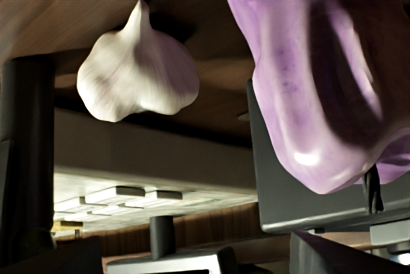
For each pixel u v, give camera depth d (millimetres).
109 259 799
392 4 178
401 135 162
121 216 614
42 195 290
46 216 289
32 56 309
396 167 181
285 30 180
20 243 274
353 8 169
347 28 166
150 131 440
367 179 175
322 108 162
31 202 284
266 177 332
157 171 435
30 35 282
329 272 78
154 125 470
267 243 588
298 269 97
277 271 2963
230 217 816
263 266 2876
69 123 379
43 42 293
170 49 268
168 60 265
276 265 2970
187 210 600
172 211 600
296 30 174
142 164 424
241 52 330
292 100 172
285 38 179
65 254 87
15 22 266
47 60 317
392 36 171
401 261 529
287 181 319
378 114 157
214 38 308
